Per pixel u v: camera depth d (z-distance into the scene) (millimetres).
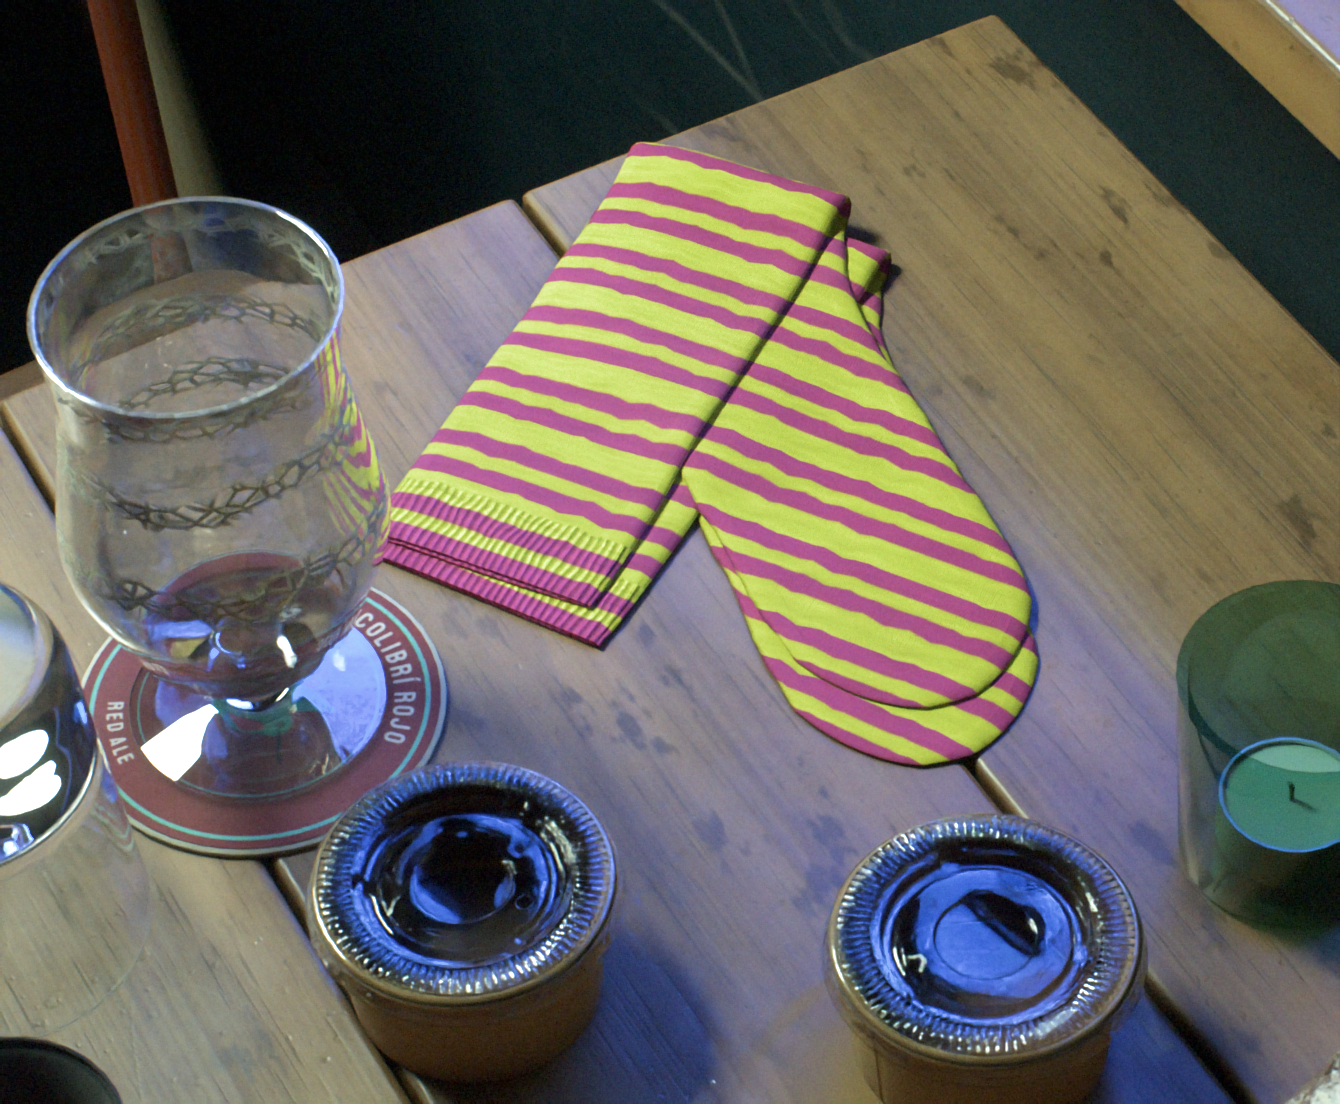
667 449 1025
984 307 1080
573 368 1048
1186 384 1061
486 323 1068
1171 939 923
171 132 1698
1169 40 1233
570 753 957
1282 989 913
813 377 1049
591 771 953
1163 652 990
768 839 940
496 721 964
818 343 1058
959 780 956
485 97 1898
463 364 1056
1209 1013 907
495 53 1856
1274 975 916
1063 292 1086
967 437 1043
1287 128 1188
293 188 2215
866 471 1026
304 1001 898
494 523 1007
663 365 1046
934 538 1009
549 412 1037
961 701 972
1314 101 946
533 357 1053
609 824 941
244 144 2242
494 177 1936
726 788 951
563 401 1040
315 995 900
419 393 1047
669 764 956
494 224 1098
